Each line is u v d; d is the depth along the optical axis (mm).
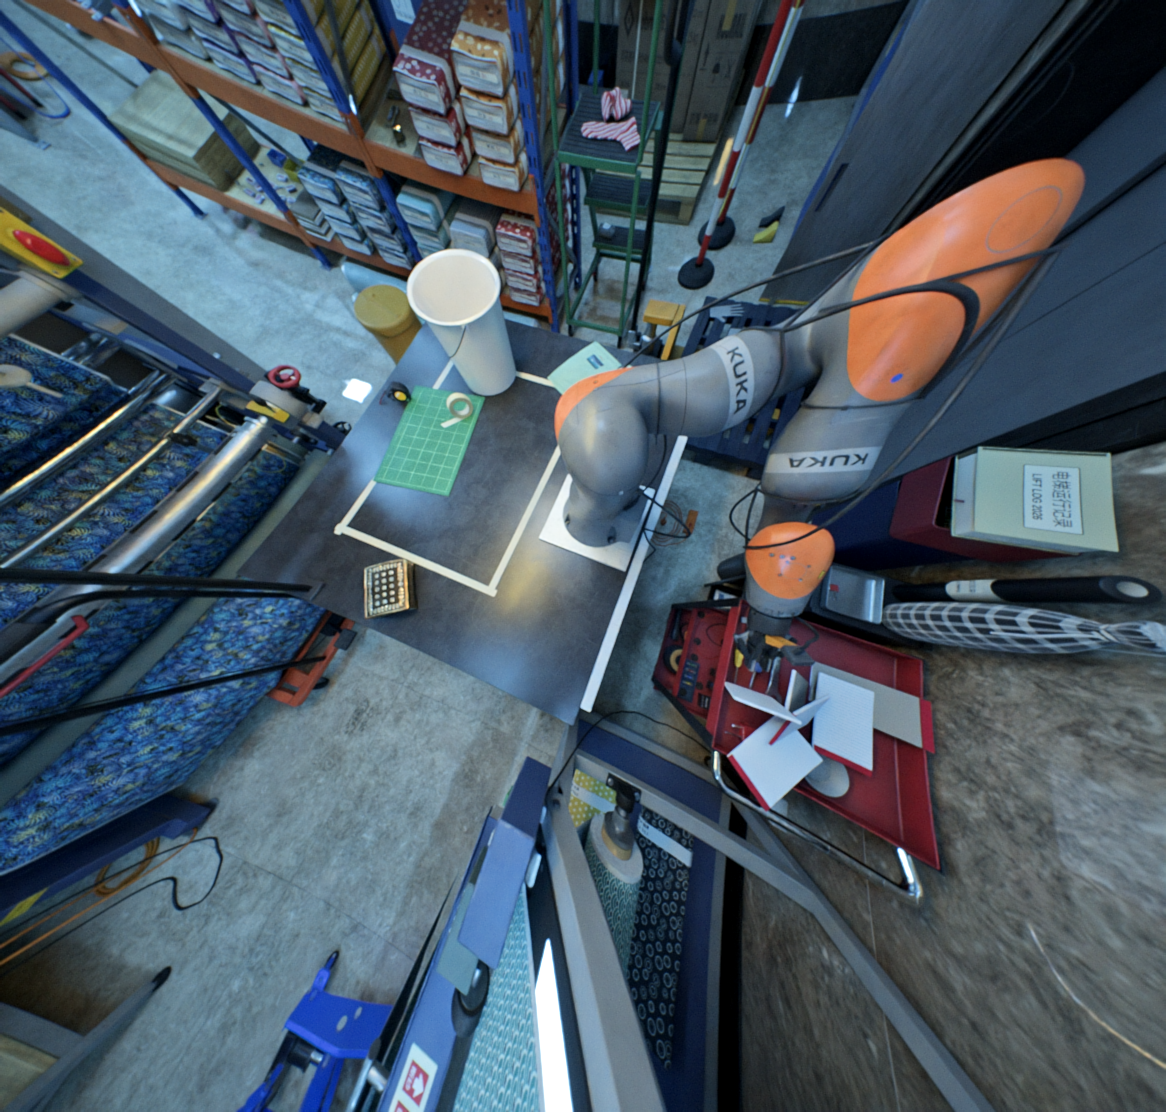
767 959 924
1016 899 572
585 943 429
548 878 525
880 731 700
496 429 971
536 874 558
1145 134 1178
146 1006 1281
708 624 1058
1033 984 557
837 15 2256
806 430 425
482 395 1016
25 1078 1148
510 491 899
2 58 2912
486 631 779
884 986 636
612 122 1361
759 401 412
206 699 1167
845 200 1678
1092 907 525
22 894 1133
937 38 1419
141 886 1369
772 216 2178
